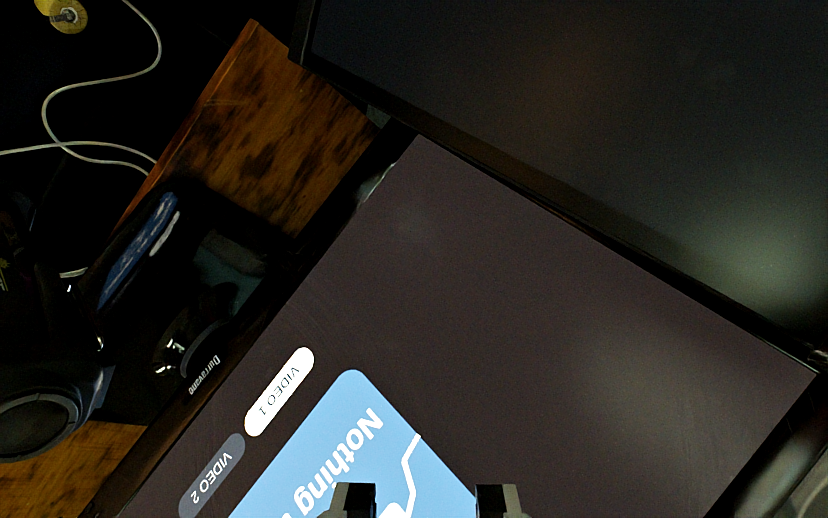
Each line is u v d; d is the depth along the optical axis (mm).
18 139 449
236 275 500
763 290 213
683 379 281
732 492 253
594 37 245
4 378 194
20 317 227
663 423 278
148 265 435
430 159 410
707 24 214
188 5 481
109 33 453
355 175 435
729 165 215
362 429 356
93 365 219
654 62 229
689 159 225
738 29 207
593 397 298
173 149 416
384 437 347
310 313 411
